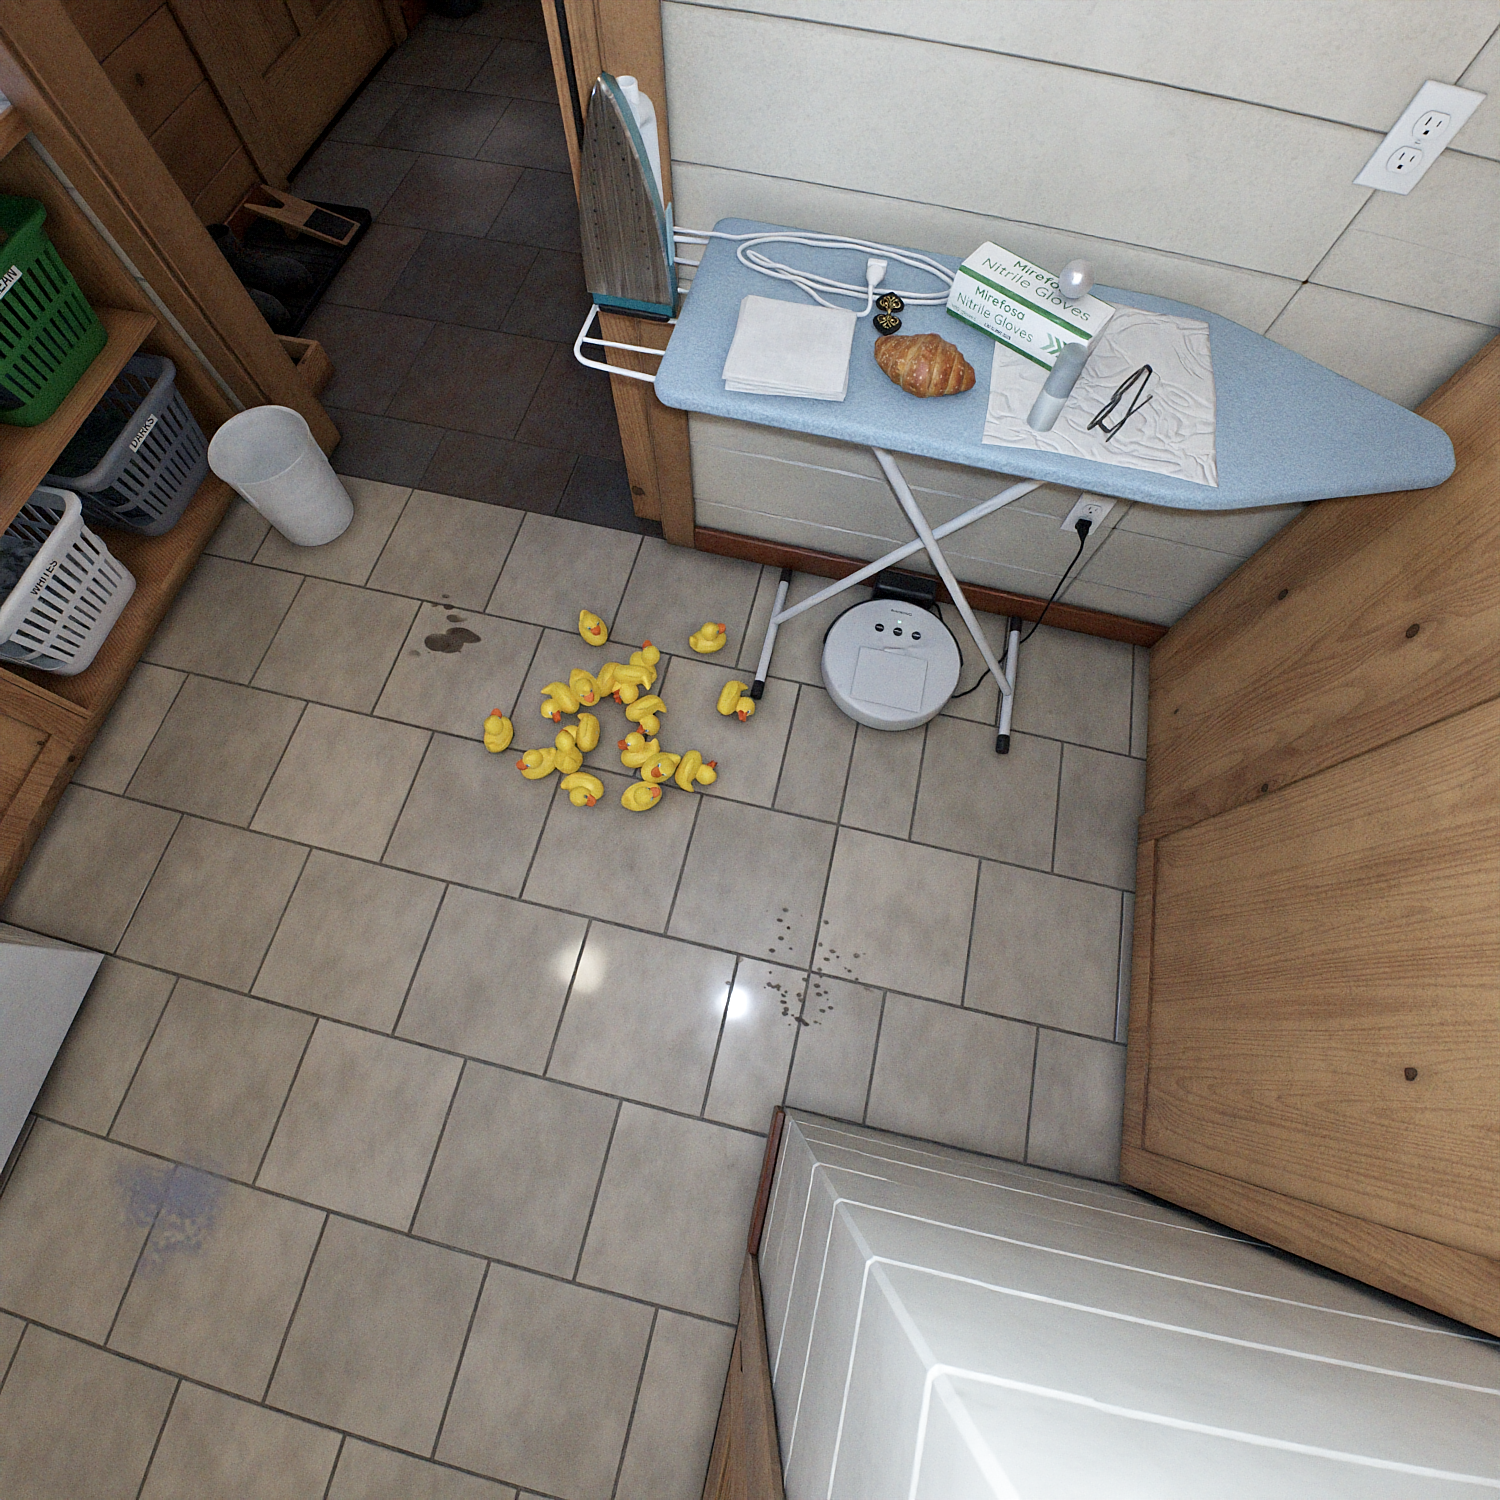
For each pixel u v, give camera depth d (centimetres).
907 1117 141.7
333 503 179.5
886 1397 43.0
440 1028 145.4
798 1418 64.7
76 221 130.0
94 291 146.4
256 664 173.4
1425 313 95.3
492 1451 120.7
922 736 170.7
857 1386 49.4
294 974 148.3
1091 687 176.4
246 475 175.1
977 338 95.3
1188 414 91.2
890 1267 53.3
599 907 154.9
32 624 155.4
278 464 181.6
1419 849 89.5
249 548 185.2
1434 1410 45.5
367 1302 128.1
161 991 146.3
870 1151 110.5
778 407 90.2
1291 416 91.7
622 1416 123.1
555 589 182.6
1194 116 82.0
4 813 142.2
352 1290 128.7
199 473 176.5
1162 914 146.0
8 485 132.6
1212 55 76.4
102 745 165.1
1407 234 87.1
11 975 126.8
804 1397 64.5
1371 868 96.5
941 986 150.7
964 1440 31.4
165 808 160.4
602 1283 130.4
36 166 120.1
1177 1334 52.1
